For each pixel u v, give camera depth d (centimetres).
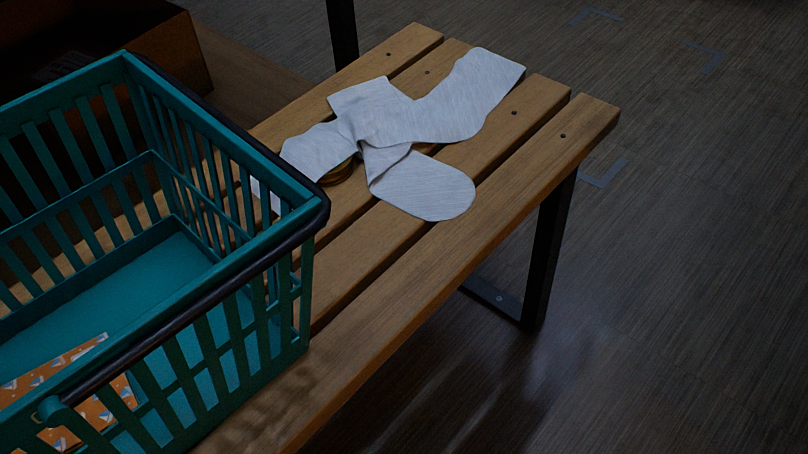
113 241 69.3
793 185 136.9
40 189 111.8
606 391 107.3
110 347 39.4
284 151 82.0
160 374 62.2
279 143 85.1
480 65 94.3
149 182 111.7
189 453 57.2
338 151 79.8
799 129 148.8
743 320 115.2
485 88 90.3
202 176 60.5
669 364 110.1
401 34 101.6
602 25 182.1
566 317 117.4
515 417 105.0
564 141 82.7
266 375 60.4
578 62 170.7
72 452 56.5
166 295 68.6
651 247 127.4
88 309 67.8
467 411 106.1
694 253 125.9
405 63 96.8
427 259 70.7
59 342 65.2
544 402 106.5
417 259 70.8
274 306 53.5
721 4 186.6
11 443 37.6
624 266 124.6
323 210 47.1
